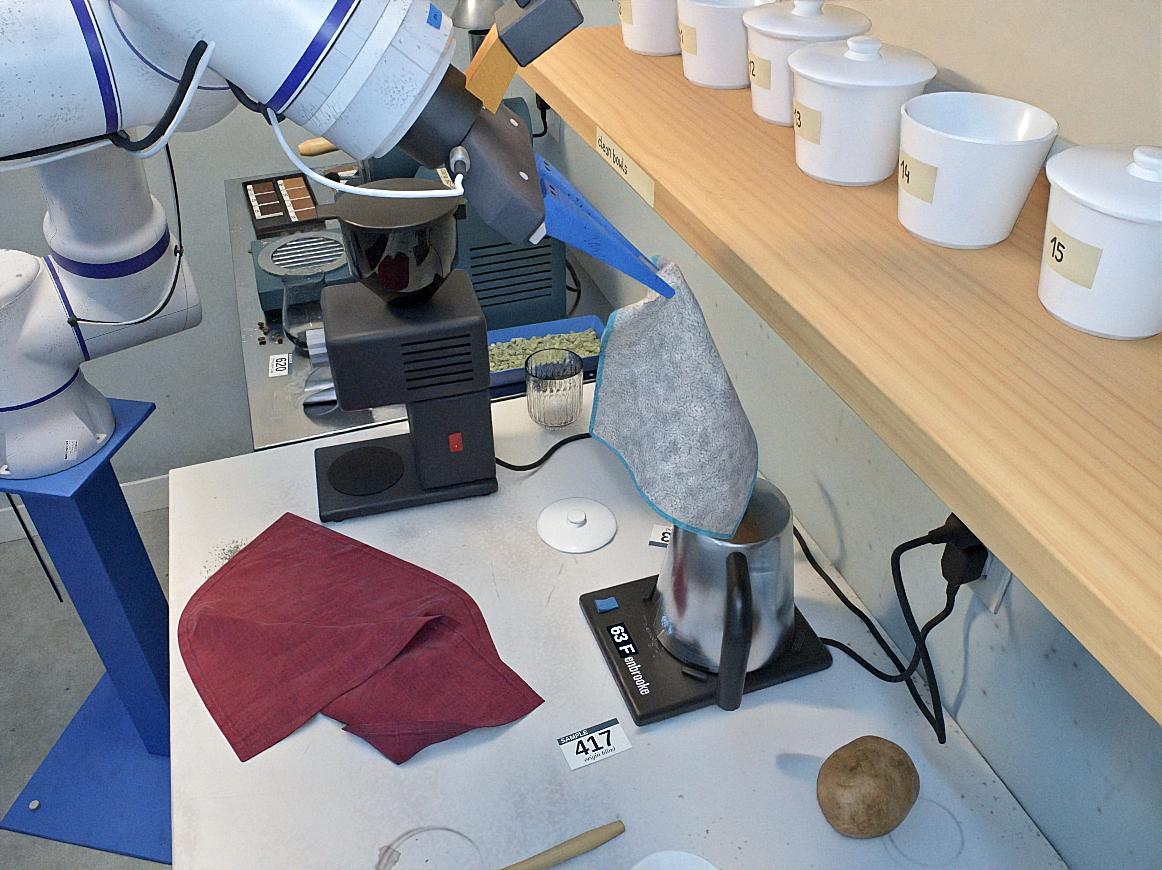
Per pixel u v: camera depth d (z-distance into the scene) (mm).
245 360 1434
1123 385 419
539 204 505
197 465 1168
